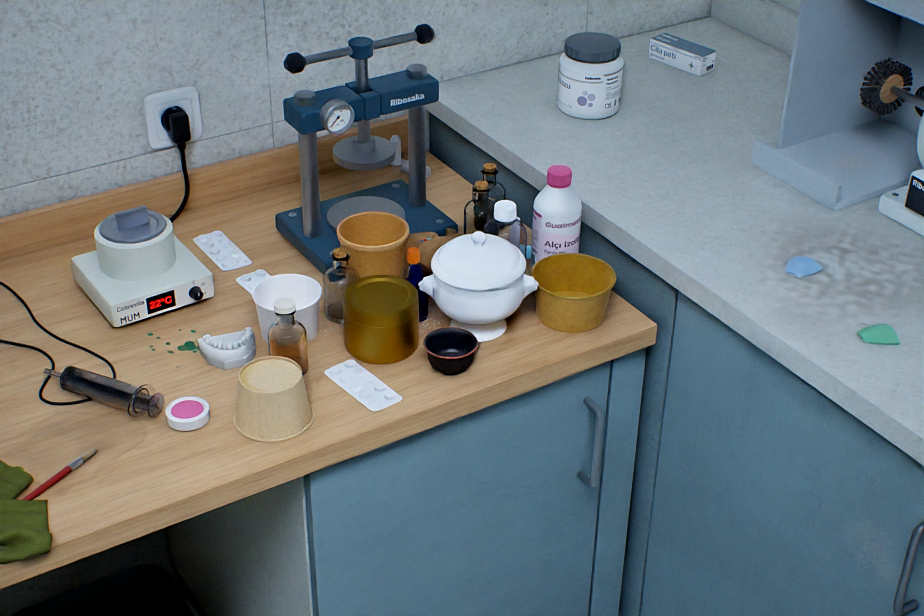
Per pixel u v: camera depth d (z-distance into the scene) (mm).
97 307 1865
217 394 1704
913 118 2073
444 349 1773
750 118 2151
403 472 1739
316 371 1746
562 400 1839
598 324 1837
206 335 1759
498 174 2132
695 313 1798
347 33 2115
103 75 1932
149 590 2186
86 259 1882
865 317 1682
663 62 2329
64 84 1908
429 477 1770
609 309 1873
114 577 2143
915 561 1574
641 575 2112
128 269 1827
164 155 2046
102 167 2001
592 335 1820
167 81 1990
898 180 1957
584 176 1983
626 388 1901
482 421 1773
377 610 1843
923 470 1521
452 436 1756
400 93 1907
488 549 1909
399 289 1771
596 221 1906
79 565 2340
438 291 1770
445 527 1836
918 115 2063
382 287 1774
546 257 1864
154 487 1556
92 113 1951
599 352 1807
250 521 1922
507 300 1756
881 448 1568
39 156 1940
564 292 1893
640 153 2046
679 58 2301
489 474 1832
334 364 1759
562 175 1836
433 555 1851
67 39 1879
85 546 1498
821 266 1781
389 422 1660
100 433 1637
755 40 2418
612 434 1934
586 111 2129
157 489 1553
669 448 1943
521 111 2164
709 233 1850
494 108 2172
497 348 1793
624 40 2412
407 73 1939
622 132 2105
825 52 1984
